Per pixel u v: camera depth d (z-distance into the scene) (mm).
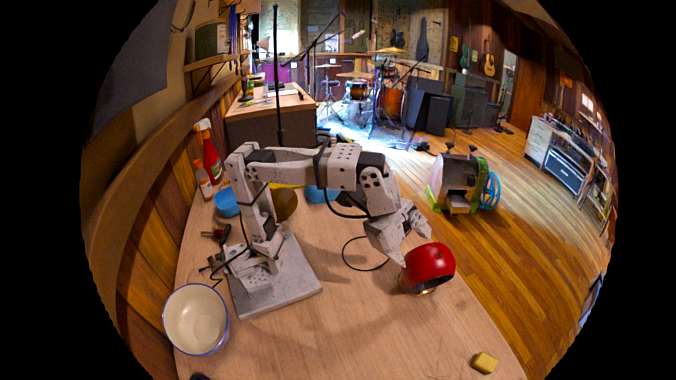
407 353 297
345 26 3958
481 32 3087
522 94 4100
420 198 2011
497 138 3630
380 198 233
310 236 517
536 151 2668
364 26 4065
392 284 416
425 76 3984
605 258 941
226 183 679
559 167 2284
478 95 3440
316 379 258
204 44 527
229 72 1437
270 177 243
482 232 1645
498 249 1483
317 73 4311
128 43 85
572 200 2039
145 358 118
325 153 252
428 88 3215
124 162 242
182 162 566
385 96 3467
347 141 696
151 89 229
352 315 361
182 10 353
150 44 168
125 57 103
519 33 3211
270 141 1420
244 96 1520
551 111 3840
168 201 443
